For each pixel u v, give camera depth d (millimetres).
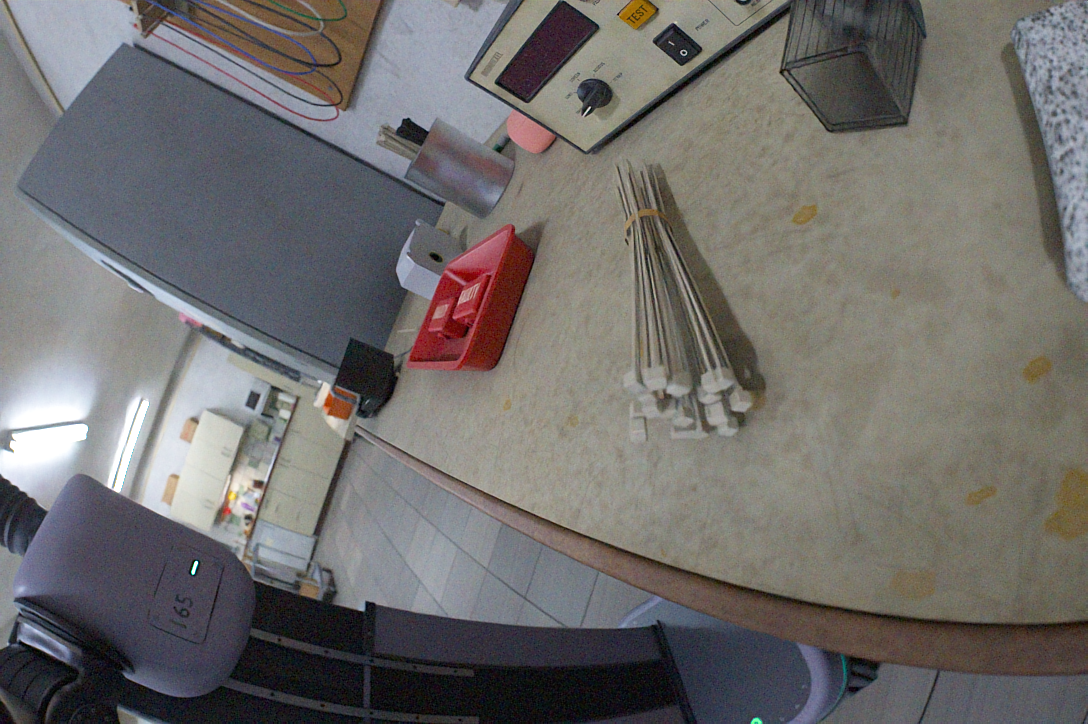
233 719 251
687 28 205
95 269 2210
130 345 3238
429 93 719
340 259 878
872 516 73
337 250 879
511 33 241
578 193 315
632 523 139
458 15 557
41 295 1626
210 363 5244
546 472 197
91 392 2593
